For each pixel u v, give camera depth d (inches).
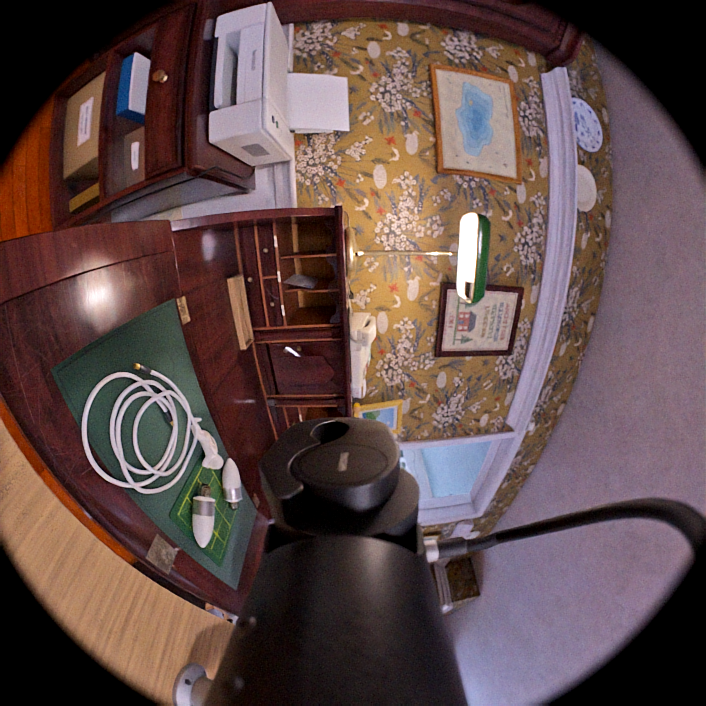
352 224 33.05
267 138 18.12
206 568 14.57
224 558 17.57
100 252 8.52
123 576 6.48
